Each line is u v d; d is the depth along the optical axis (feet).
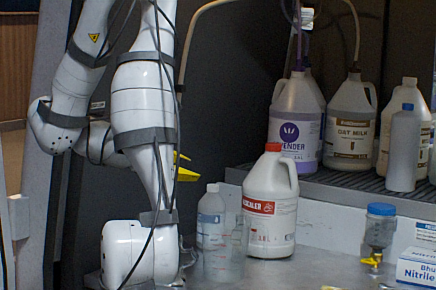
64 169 5.691
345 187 6.934
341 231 6.897
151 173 3.563
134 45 3.732
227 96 7.457
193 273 6.189
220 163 7.689
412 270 6.112
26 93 41.256
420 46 7.689
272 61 8.058
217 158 7.611
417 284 6.108
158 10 3.636
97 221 6.208
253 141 8.168
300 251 6.903
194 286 5.903
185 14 6.492
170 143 3.618
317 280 6.177
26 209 5.782
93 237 6.217
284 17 8.029
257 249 6.620
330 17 8.048
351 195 6.860
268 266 6.459
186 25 6.549
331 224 6.939
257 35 7.641
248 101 7.843
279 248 6.620
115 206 6.368
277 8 7.847
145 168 3.573
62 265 5.895
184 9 6.459
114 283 3.438
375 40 7.827
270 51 7.962
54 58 5.496
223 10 6.984
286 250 6.664
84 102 4.108
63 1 5.387
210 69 7.065
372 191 6.807
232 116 7.644
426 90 7.719
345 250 6.899
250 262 6.537
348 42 7.983
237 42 7.347
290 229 6.660
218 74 7.208
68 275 5.910
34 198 5.783
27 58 40.917
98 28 3.816
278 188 6.530
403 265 6.145
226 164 7.799
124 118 3.561
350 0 7.906
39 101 4.174
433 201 6.546
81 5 5.297
